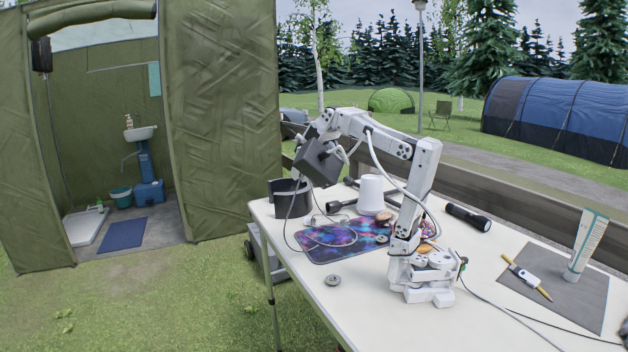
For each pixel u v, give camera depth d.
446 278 0.370
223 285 1.442
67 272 1.382
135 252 1.712
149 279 1.440
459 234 0.572
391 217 0.613
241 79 1.699
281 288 1.429
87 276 1.381
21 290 1.102
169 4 1.319
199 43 1.485
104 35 2.017
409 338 0.317
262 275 1.542
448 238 0.561
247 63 1.686
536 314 0.305
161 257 1.681
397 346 0.307
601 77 8.820
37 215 1.259
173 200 2.700
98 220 2.170
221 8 1.476
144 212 2.396
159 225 2.139
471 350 0.278
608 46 7.907
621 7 6.937
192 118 1.617
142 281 1.414
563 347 0.233
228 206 1.915
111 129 2.471
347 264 0.498
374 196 0.669
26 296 1.067
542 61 44.578
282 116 5.127
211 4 1.436
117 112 2.457
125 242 1.829
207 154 1.741
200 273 1.540
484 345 0.280
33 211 1.239
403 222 0.357
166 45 1.400
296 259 0.520
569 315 0.278
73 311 1.067
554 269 0.392
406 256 0.364
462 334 0.307
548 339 0.252
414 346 0.303
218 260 1.683
